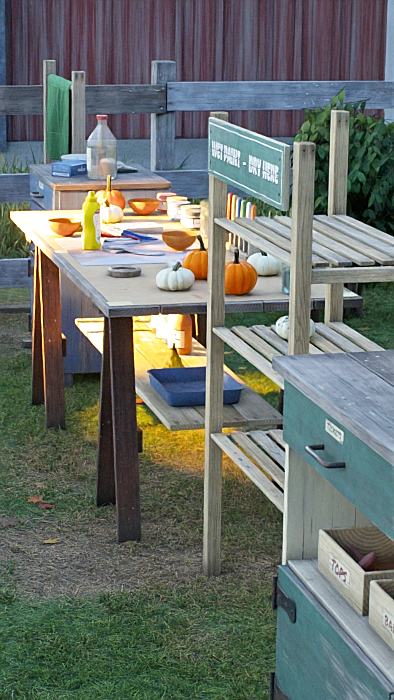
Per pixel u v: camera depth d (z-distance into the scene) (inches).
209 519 187.02
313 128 306.59
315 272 153.58
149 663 164.17
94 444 236.17
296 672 138.54
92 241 220.93
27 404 255.70
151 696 156.82
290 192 340.29
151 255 217.84
